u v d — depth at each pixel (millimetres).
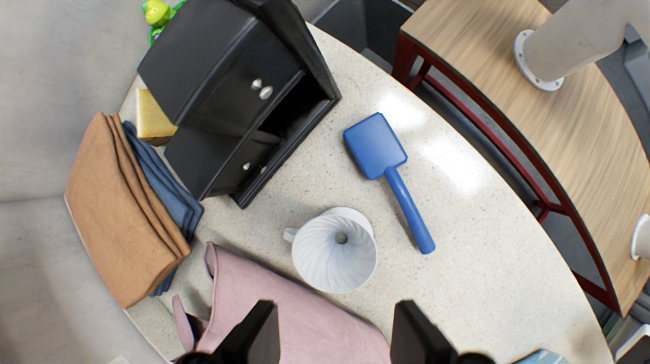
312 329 267
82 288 304
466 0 302
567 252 928
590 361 202
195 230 396
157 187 337
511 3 278
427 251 287
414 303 76
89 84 327
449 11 313
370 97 319
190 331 282
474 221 294
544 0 310
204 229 390
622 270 221
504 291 282
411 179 312
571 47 167
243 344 52
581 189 268
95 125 298
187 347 276
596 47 128
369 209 327
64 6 170
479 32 304
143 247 282
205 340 236
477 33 305
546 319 257
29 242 242
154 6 291
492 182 285
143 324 355
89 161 295
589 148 259
